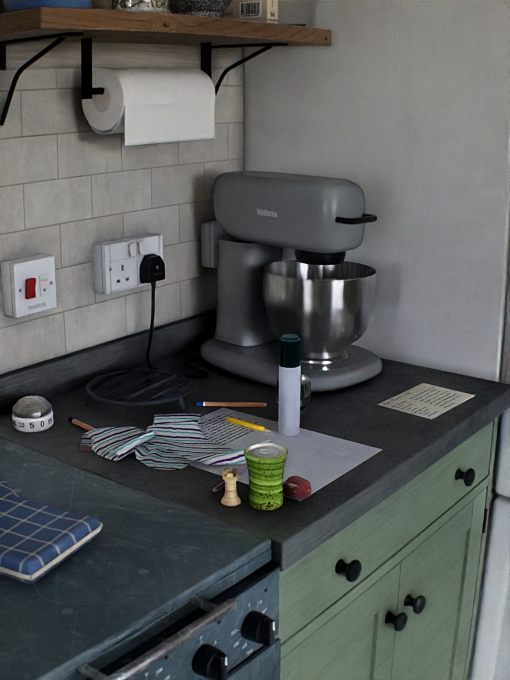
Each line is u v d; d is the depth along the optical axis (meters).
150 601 0.889
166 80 1.435
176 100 1.451
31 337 1.467
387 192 1.656
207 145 1.740
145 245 1.602
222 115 1.760
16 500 1.046
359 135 1.663
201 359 1.698
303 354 1.583
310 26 1.670
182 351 1.768
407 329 1.695
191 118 1.490
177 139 1.471
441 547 1.497
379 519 1.279
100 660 0.816
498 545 1.672
